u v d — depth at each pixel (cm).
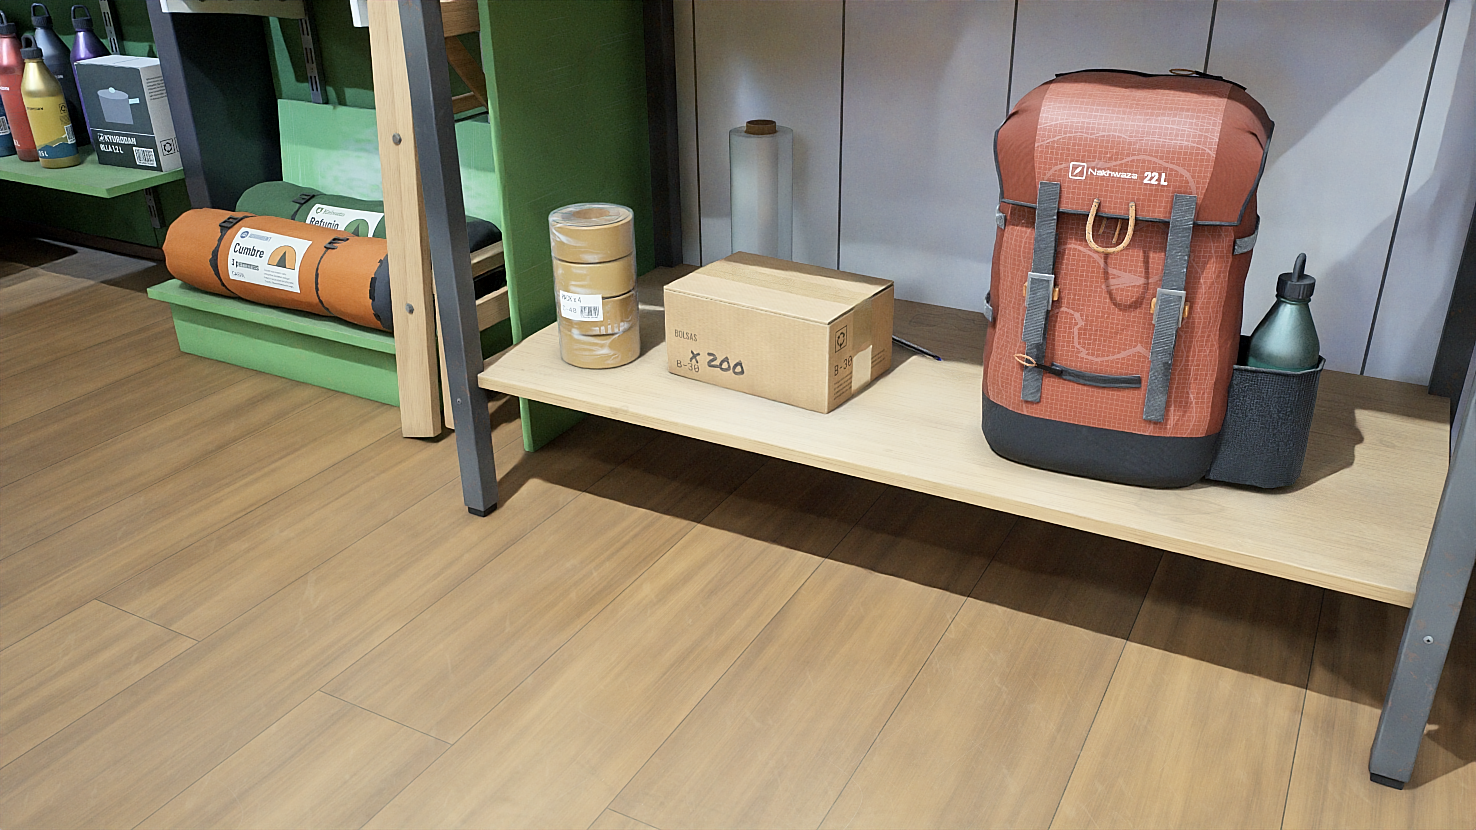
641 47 184.2
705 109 186.4
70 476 174.9
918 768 117.8
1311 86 145.1
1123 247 110.9
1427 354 150.6
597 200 181.8
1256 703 126.0
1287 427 120.2
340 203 208.7
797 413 143.3
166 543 157.7
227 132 221.5
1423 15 136.8
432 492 169.4
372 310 183.0
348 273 183.9
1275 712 124.7
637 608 143.0
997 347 126.1
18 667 134.0
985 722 123.8
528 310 172.1
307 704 127.7
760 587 146.8
